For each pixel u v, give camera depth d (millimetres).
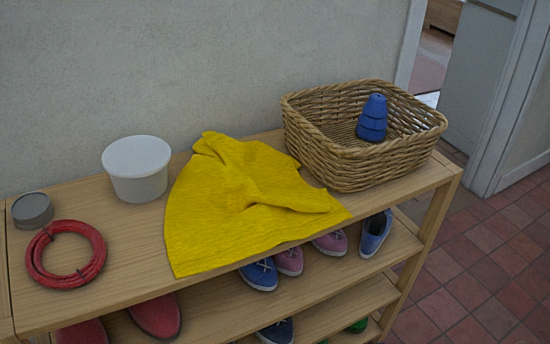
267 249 619
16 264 549
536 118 1779
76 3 574
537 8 1392
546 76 1595
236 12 730
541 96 1676
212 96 809
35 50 579
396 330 1303
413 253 944
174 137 817
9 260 553
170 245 608
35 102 626
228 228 613
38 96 623
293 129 785
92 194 695
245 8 734
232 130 884
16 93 599
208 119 836
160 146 705
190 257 594
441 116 799
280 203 655
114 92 696
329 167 722
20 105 613
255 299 803
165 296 719
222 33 741
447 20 4241
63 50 605
